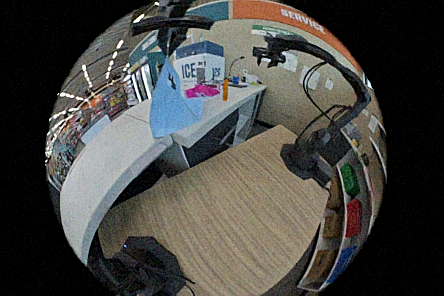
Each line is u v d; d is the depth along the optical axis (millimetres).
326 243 327
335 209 543
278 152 365
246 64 1210
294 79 957
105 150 184
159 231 177
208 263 135
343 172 564
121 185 141
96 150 187
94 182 111
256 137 426
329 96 682
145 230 170
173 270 107
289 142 417
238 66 1308
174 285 73
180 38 74
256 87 852
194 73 1176
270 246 153
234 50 1063
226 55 1207
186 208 226
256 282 86
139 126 257
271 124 1859
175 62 1100
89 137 821
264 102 1612
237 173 300
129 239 133
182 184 271
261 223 198
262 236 175
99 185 110
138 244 132
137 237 145
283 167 314
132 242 130
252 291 64
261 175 294
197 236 180
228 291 74
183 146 251
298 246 132
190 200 241
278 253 135
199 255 148
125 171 145
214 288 83
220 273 116
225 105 347
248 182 279
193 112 273
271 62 255
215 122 296
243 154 353
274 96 1411
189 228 192
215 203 238
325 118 990
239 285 87
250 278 99
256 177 289
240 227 196
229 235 183
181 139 223
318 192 231
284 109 1468
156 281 54
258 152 362
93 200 83
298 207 212
